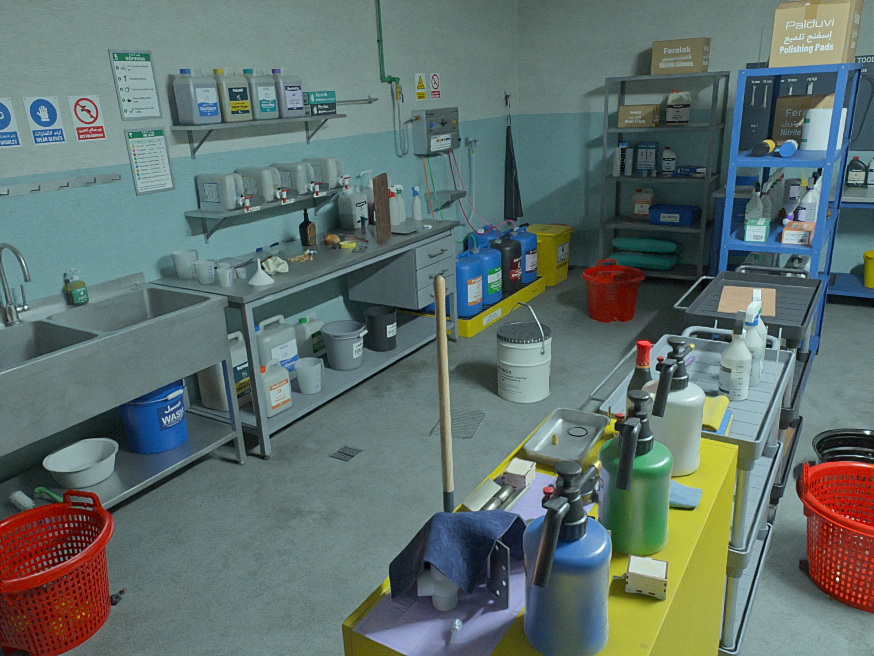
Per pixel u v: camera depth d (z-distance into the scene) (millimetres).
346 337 4232
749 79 5848
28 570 2880
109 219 3438
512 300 5790
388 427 3923
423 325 5085
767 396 2157
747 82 5862
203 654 2399
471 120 6249
